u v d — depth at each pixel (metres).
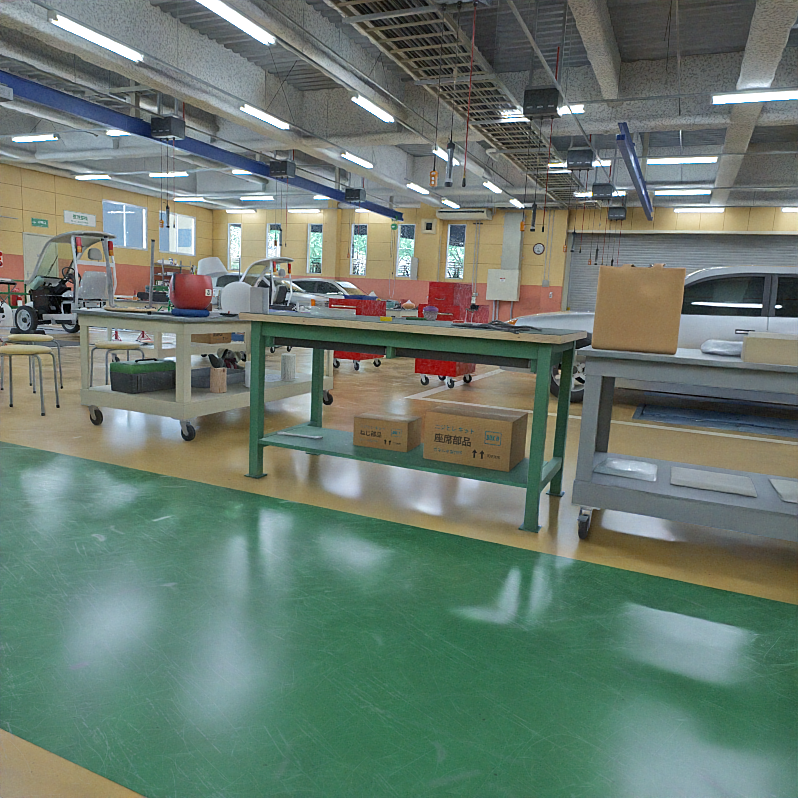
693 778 1.260
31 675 1.474
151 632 1.683
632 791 1.218
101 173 17.039
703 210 16.946
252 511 2.645
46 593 1.862
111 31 8.478
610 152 15.725
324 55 9.059
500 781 1.225
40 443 3.558
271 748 1.280
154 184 19.101
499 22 9.024
